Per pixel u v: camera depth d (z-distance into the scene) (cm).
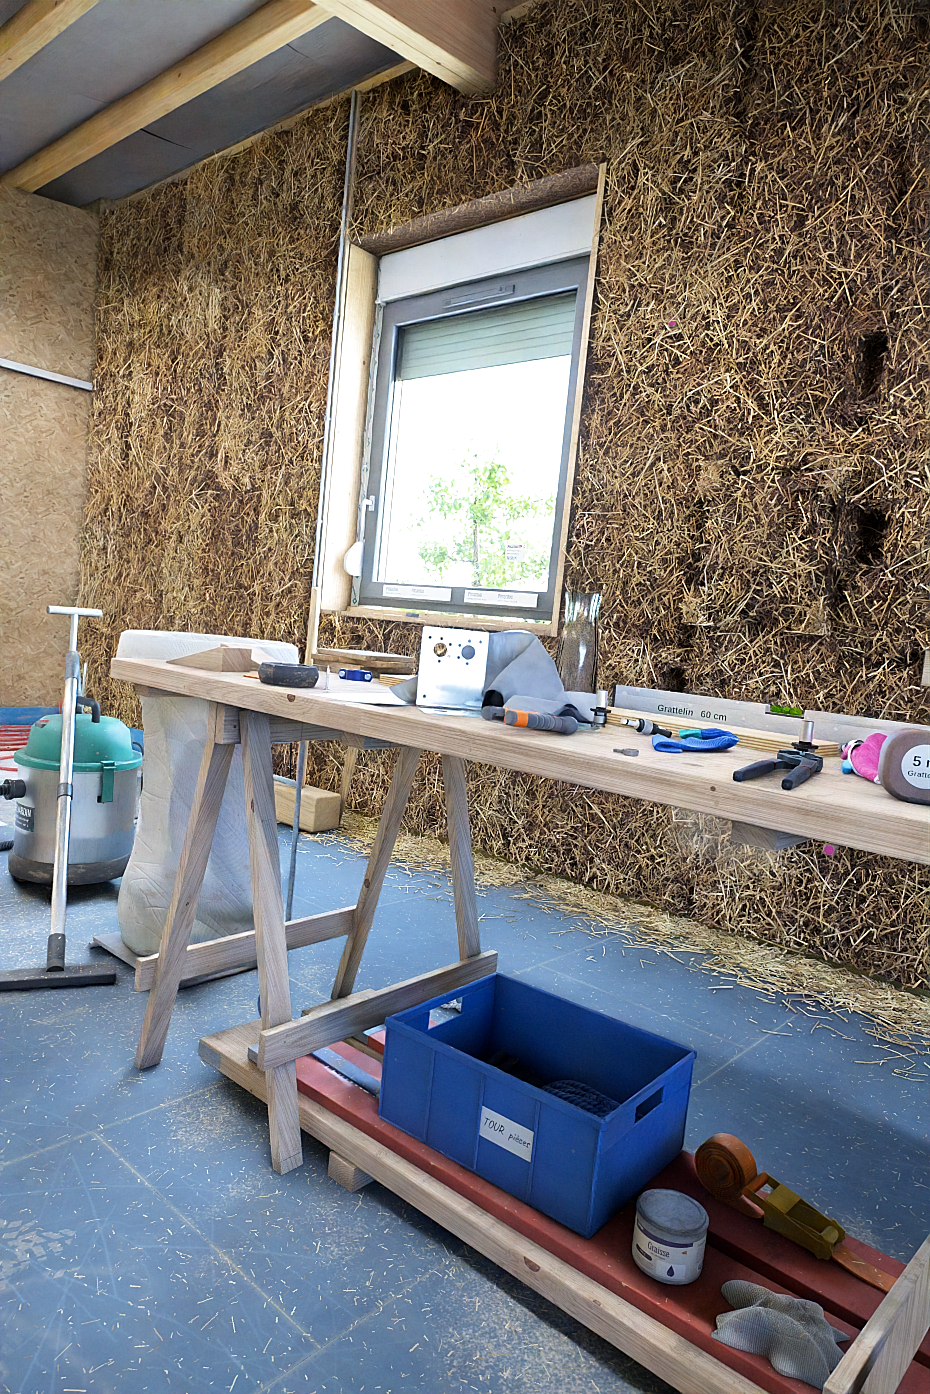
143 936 209.9
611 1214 123.6
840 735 131.0
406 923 265.2
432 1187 130.3
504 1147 127.3
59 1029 181.6
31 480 526.4
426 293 380.4
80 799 252.1
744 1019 219.6
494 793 332.0
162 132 449.7
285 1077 144.7
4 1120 149.2
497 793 332.2
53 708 552.8
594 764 97.9
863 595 243.4
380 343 399.7
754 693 269.0
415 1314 116.1
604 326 302.3
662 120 286.0
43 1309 111.1
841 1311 111.4
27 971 200.9
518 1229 122.3
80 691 294.4
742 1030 213.1
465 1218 124.7
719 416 278.4
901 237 247.1
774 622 262.9
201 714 206.0
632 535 295.6
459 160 349.1
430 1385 105.5
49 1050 173.0
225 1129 152.7
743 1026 215.4
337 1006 152.6
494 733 108.2
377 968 229.1
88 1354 105.2
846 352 250.4
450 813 184.7
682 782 90.9
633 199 294.6
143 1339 108.1
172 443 493.3
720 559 269.2
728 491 268.1
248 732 146.8
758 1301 106.7
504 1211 123.8
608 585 302.9
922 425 236.7
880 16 243.9
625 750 99.4
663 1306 108.3
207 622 463.9
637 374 295.1
